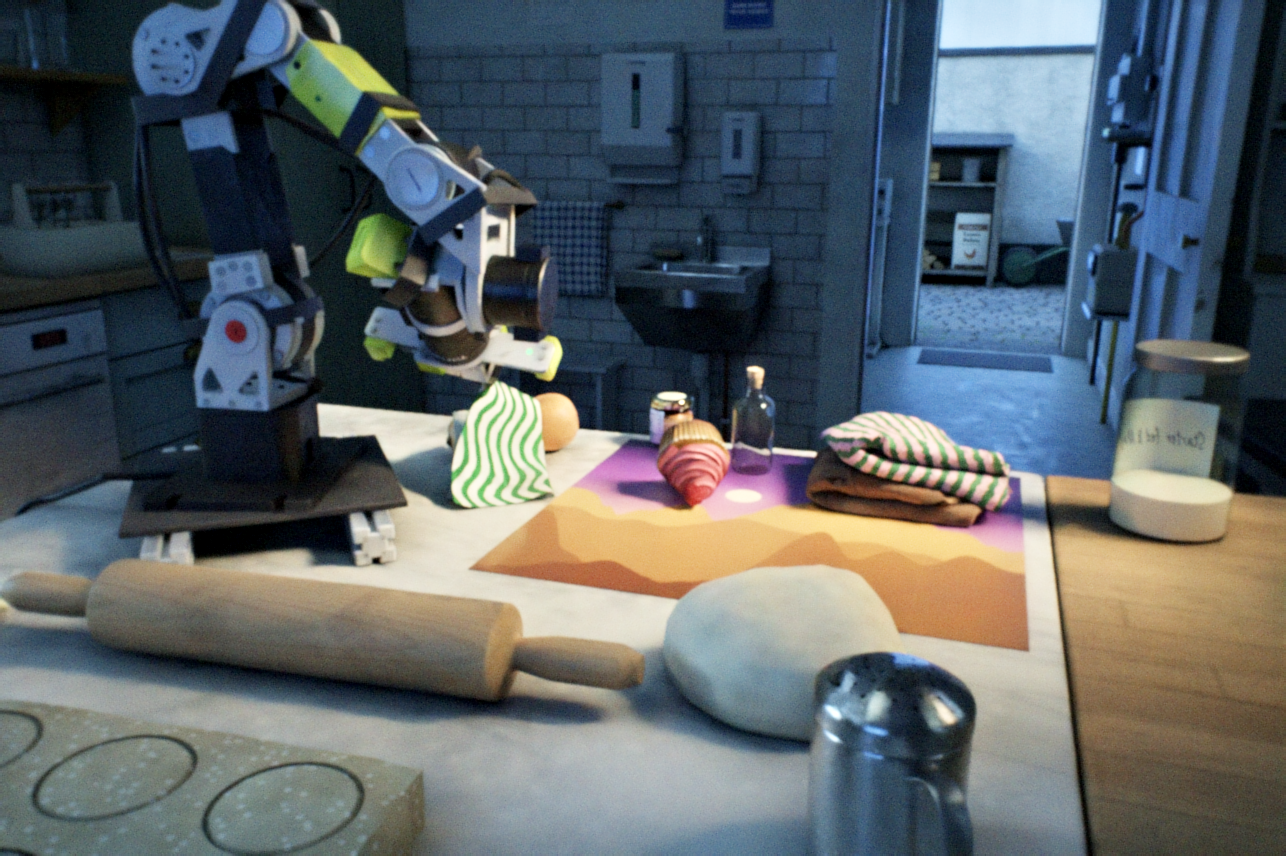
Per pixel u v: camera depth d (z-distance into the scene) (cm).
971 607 73.1
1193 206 236.8
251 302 82.1
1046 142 899.4
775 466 104.2
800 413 343.8
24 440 224.9
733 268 328.4
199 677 63.2
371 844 44.3
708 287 305.7
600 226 343.4
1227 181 219.5
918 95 606.0
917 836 43.7
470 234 76.2
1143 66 449.8
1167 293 260.7
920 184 617.5
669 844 48.6
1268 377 258.6
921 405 499.3
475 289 78.0
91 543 83.8
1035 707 60.6
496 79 348.3
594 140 342.9
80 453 239.0
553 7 336.1
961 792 44.4
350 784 47.5
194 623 62.3
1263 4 210.2
